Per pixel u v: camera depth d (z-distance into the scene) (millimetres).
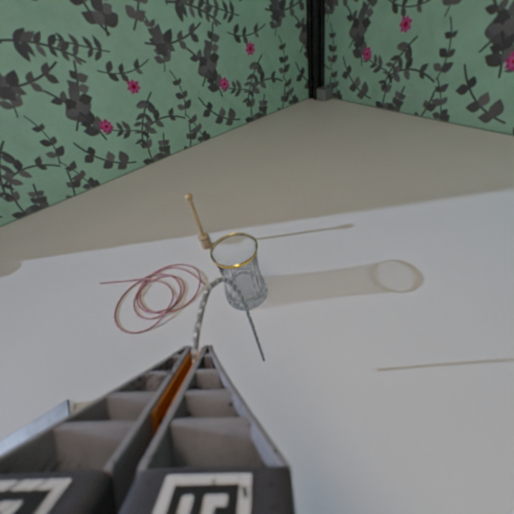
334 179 600
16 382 381
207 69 770
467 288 367
